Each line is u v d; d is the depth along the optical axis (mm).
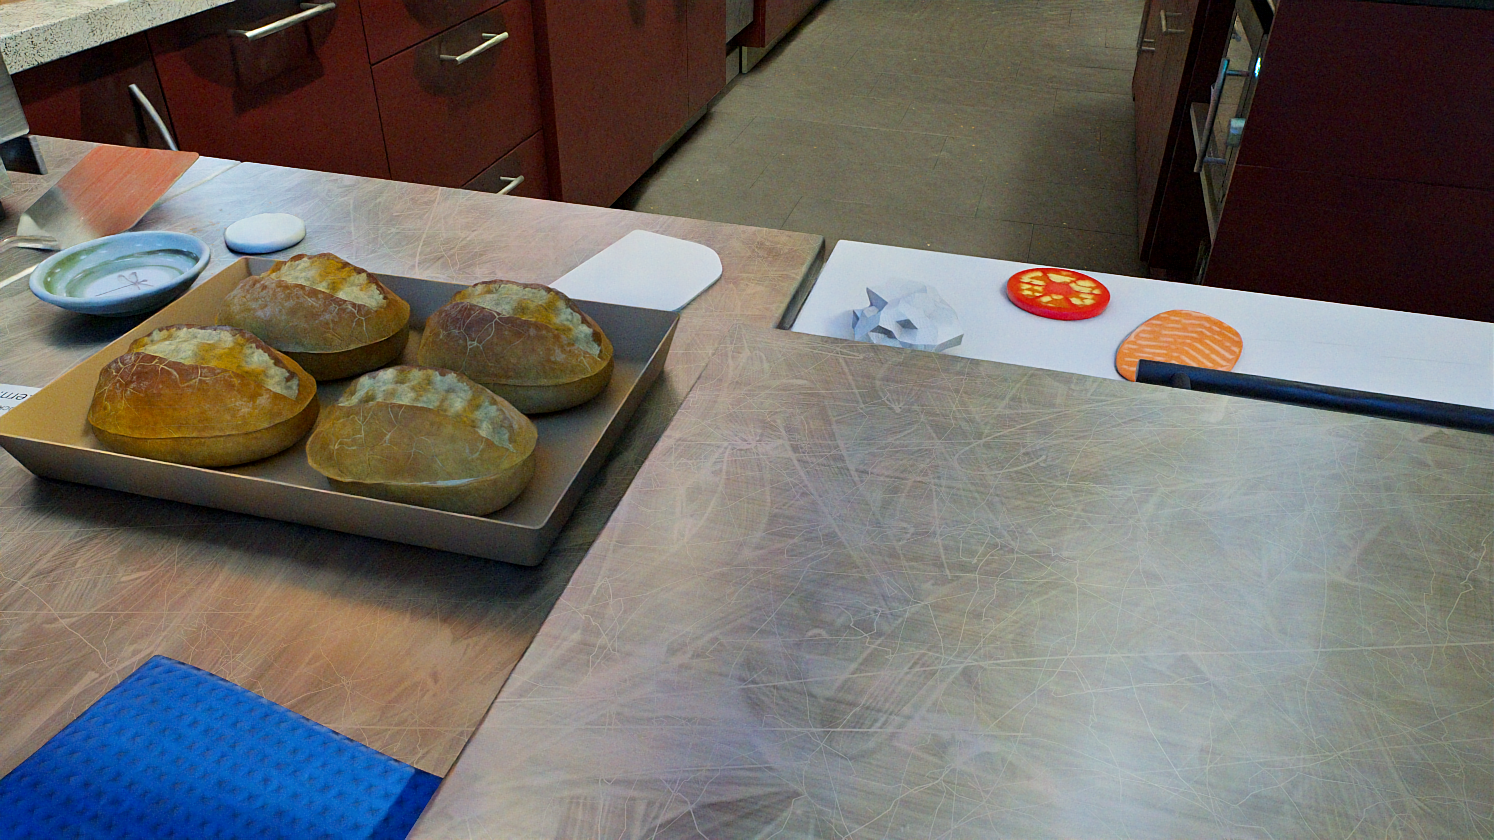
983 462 439
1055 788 307
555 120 2426
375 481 458
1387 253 1550
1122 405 476
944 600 371
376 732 380
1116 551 394
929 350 564
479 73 2133
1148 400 480
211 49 1454
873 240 2902
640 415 551
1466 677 344
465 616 429
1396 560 391
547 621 361
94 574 447
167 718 367
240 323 552
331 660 408
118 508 483
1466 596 376
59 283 638
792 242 729
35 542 463
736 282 678
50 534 468
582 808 300
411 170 1960
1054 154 3473
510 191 2338
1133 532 403
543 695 334
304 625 424
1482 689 340
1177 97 2269
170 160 773
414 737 379
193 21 1416
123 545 462
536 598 438
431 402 469
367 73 1789
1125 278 688
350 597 437
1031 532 402
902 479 429
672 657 348
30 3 1266
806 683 339
